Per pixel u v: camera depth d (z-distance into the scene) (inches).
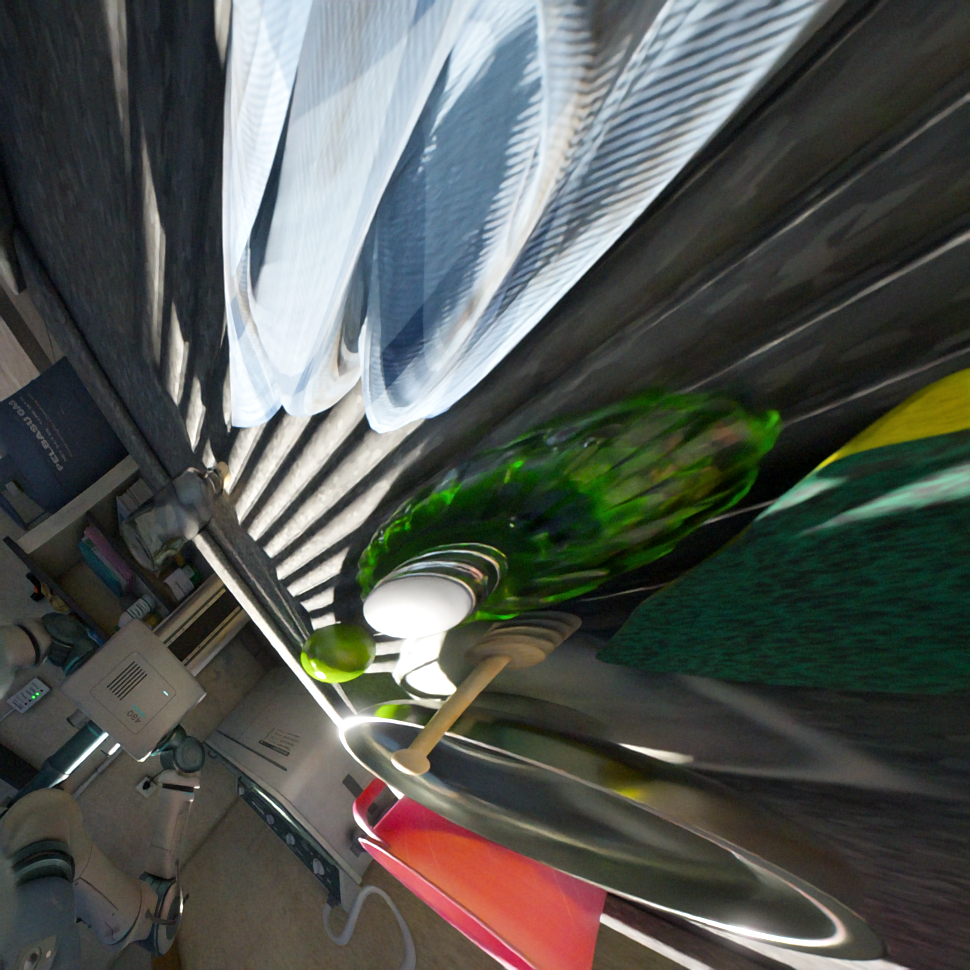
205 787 62.47
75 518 41.25
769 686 4.98
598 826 6.62
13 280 8.37
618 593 4.84
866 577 3.51
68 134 6.24
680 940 9.57
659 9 2.78
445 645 6.75
